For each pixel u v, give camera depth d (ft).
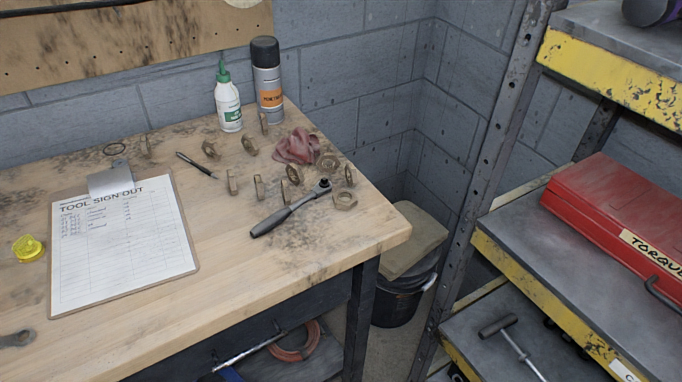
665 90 1.600
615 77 1.738
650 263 2.376
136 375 2.300
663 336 2.197
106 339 2.076
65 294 2.233
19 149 2.963
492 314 3.751
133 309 2.199
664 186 2.968
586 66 1.823
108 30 2.754
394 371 5.016
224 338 2.538
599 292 2.382
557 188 2.719
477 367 3.395
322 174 3.031
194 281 2.337
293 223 2.678
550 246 2.616
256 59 3.090
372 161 5.139
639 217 2.478
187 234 2.567
